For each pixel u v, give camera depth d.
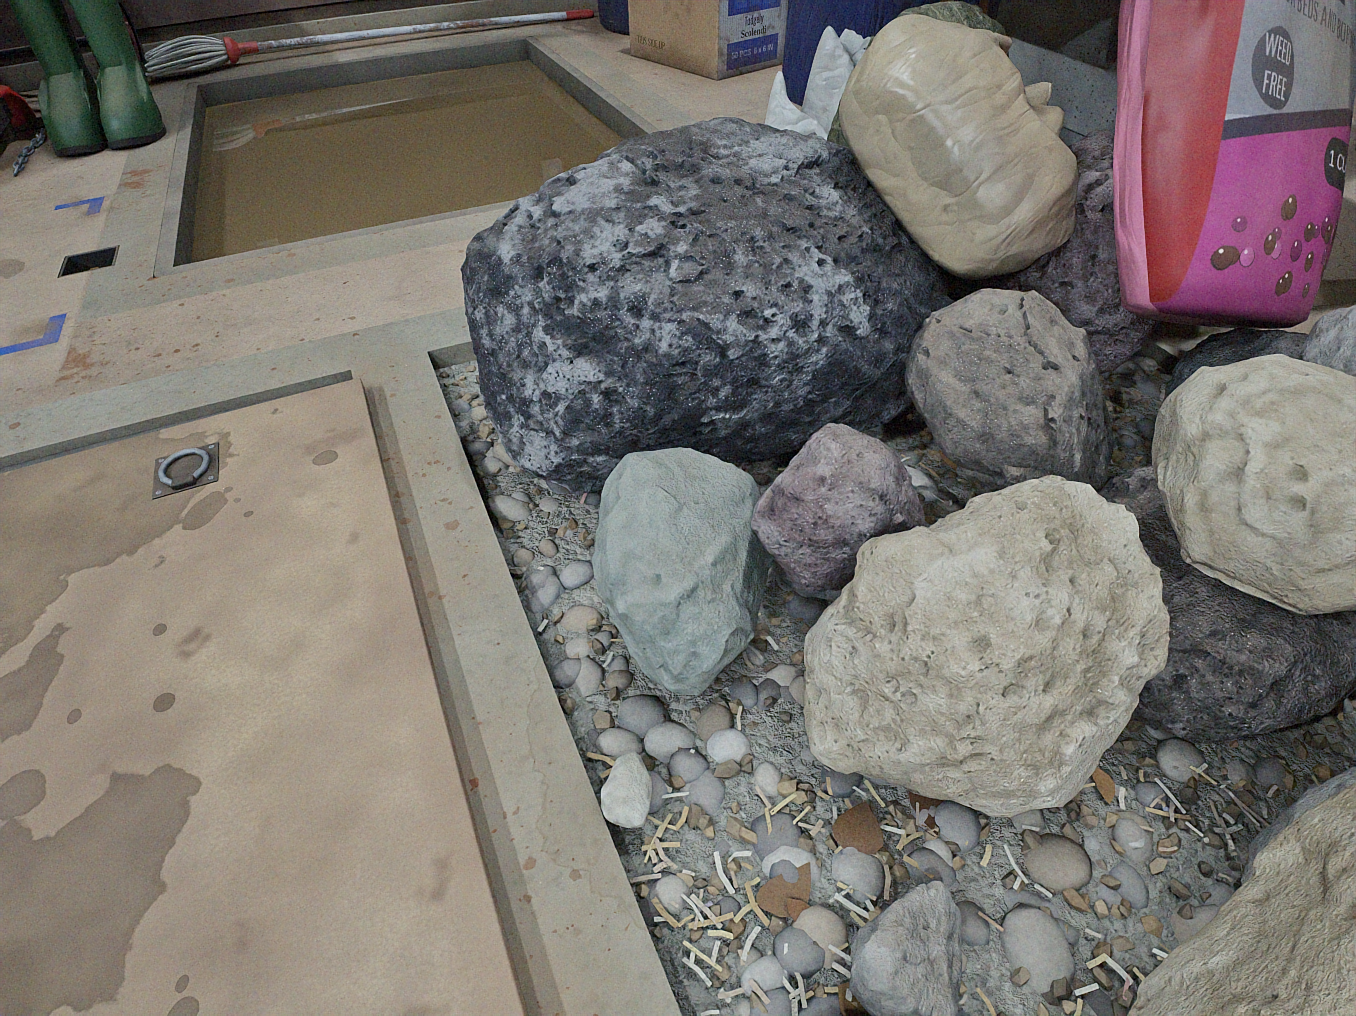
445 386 0.993
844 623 0.508
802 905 0.526
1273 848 0.389
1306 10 0.631
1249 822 0.568
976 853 0.558
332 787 0.552
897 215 0.763
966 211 0.711
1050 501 0.459
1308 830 0.377
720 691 0.662
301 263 1.204
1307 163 0.667
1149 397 0.965
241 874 0.508
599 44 2.203
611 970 0.484
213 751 0.574
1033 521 0.456
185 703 0.605
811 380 0.707
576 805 0.564
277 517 0.757
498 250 0.701
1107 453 0.748
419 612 0.680
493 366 0.740
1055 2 1.015
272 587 0.692
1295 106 0.645
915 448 0.894
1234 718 0.538
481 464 0.878
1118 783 0.594
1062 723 0.461
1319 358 0.603
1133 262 0.689
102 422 0.909
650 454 0.636
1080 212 0.831
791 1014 0.479
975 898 0.535
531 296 0.689
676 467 0.627
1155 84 0.627
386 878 0.505
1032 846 0.555
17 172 1.559
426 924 0.484
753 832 0.567
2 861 0.513
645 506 0.600
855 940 0.475
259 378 0.971
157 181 1.486
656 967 0.485
